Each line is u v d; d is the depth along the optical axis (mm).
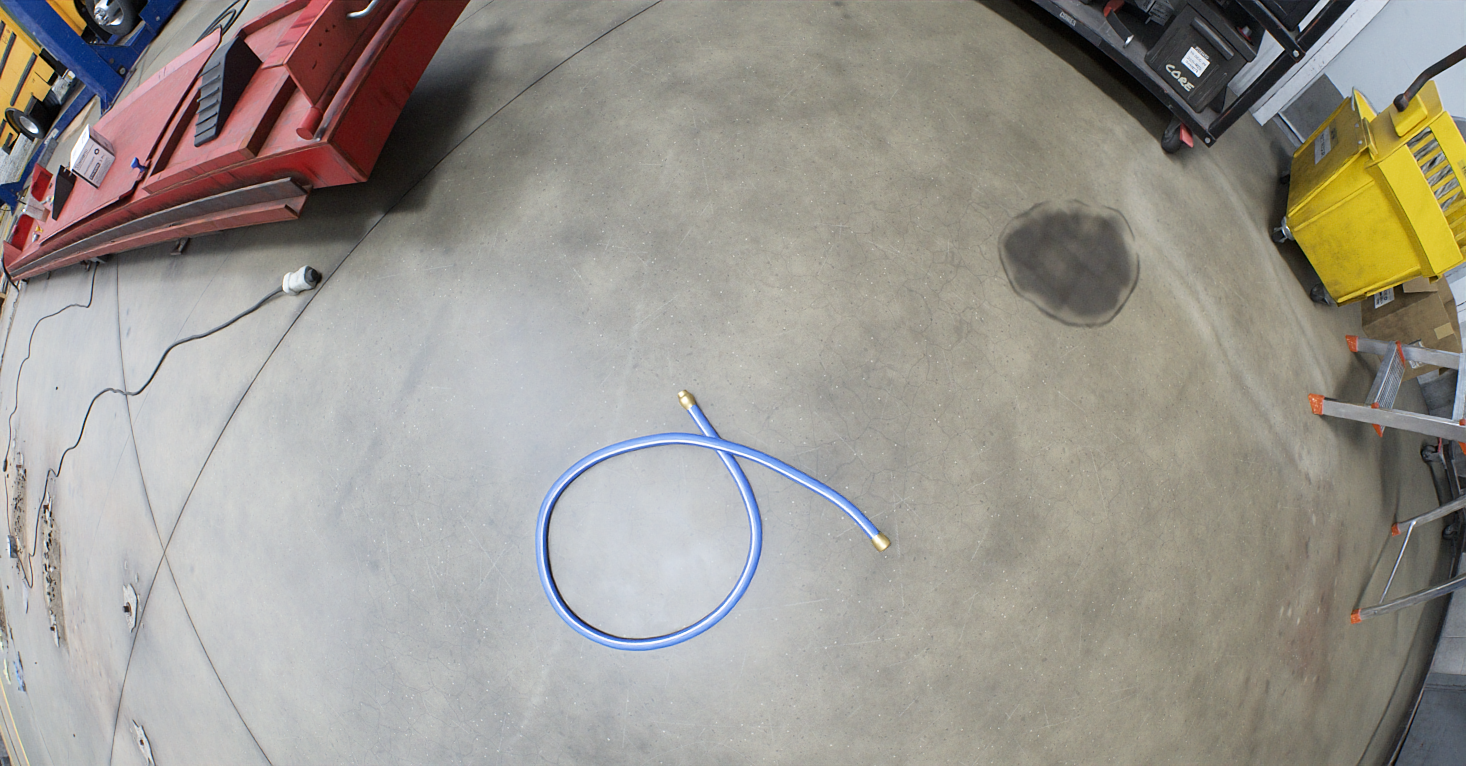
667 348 677
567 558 608
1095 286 710
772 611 596
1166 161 797
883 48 831
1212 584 587
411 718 538
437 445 640
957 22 867
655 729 554
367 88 521
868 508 628
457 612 584
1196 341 694
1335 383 680
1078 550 611
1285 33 370
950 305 697
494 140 770
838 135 769
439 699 550
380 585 587
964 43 848
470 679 561
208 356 670
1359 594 545
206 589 554
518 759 534
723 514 626
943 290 703
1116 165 782
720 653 582
